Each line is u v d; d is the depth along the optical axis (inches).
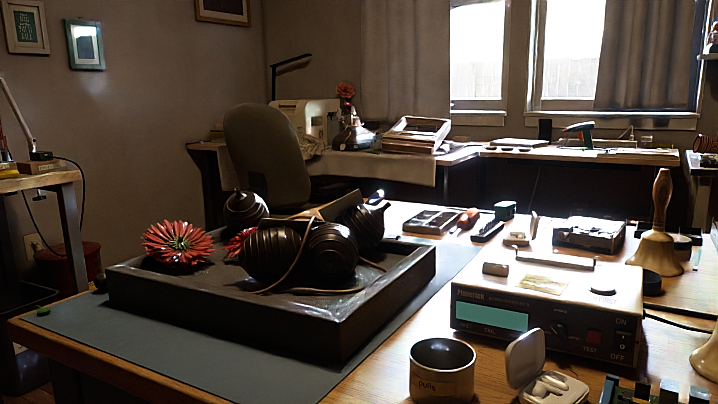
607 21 91.04
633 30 88.86
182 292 25.10
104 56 97.21
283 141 89.68
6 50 82.77
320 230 26.71
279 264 25.89
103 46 96.85
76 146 94.23
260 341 23.25
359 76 122.71
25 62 85.39
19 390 70.85
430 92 110.98
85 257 86.00
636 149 88.40
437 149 96.61
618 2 89.58
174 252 29.11
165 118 110.49
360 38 120.49
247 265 26.10
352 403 18.87
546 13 103.10
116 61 99.42
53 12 88.46
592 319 20.77
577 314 21.01
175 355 22.36
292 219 30.12
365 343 23.08
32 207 88.59
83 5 92.83
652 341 22.92
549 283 22.93
